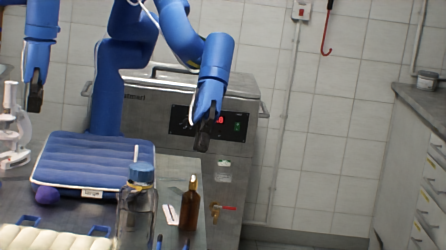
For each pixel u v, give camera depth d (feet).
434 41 13.759
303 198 14.337
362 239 14.579
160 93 11.875
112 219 6.708
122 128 11.978
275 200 14.324
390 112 14.026
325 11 13.559
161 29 7.159
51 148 7.746
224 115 11.975
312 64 13.766
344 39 13.686
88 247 5.975
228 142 12.097
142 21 8.448
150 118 11.959
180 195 7.465
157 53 13.610
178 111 11.931
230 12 13.496
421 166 12.265
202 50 7.169
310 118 13.992
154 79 11.869
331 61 13.767
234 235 12.457
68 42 13.503
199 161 8.518
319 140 14.093
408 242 12.447
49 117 13.795
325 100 13.926
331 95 13.909
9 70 12.550
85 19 13.424
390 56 13.789
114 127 8.792
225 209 12.349
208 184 12.242
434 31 13.717
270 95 13.865
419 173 12.317
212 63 6.967
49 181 6.976
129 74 11.969
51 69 13.600
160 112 11.944
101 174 7.242
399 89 13.388
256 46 13.652
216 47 7.023
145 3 13.402
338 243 14.578
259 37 13.617
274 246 14.342
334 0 13.521
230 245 12.493
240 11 13.499
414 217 12.301
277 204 14.344
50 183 6.975
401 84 13.731
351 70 13.819
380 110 14.010
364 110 13.998
